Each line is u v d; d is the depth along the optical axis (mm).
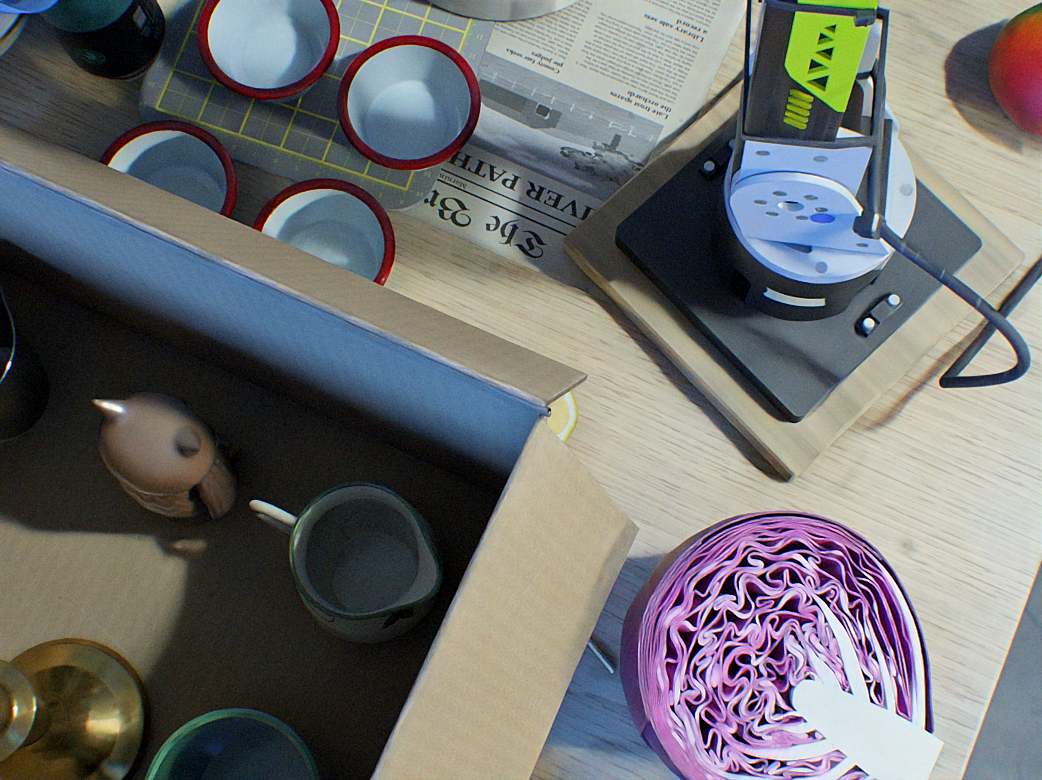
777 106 617
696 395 840
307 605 754
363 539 809
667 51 893
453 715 618
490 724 650
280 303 639
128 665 795
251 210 869
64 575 811
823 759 724
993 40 894
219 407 835
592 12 900
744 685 710
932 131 880
